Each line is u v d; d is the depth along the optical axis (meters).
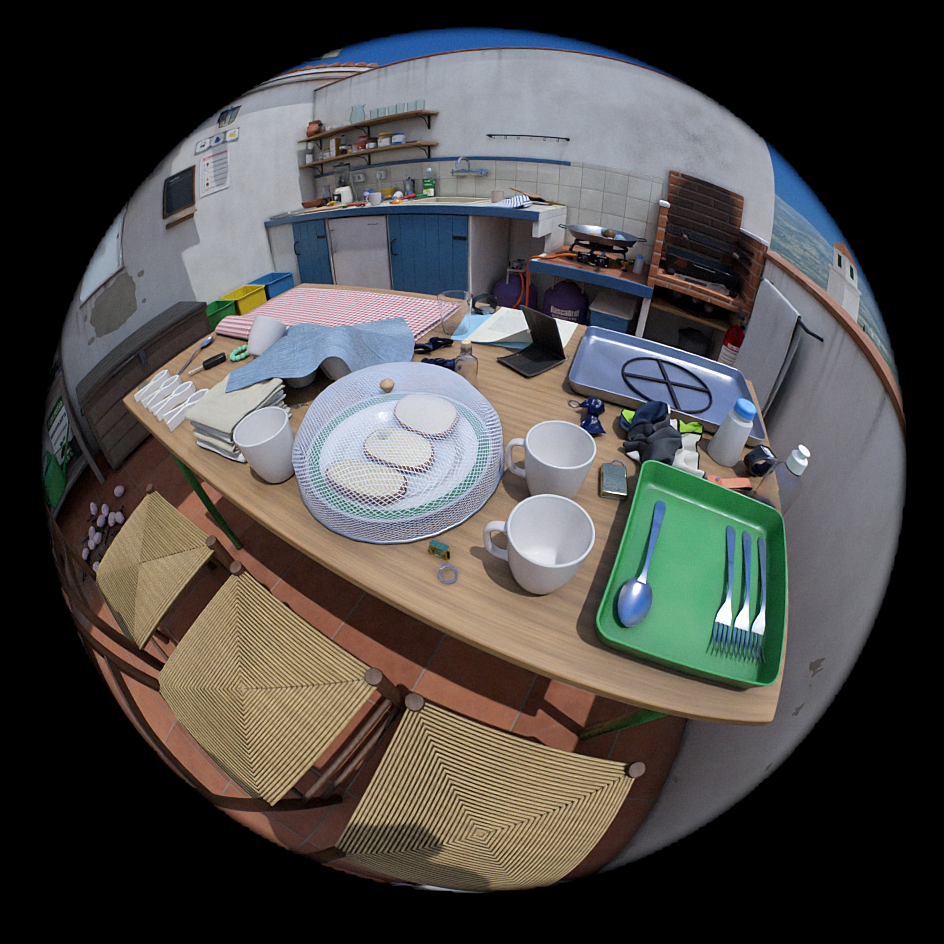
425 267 2.107
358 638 1.022
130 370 1.410
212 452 0.537
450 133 1.912
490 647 0.341
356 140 2.145
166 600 0.607
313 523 0.444
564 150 1.739
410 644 1.019
